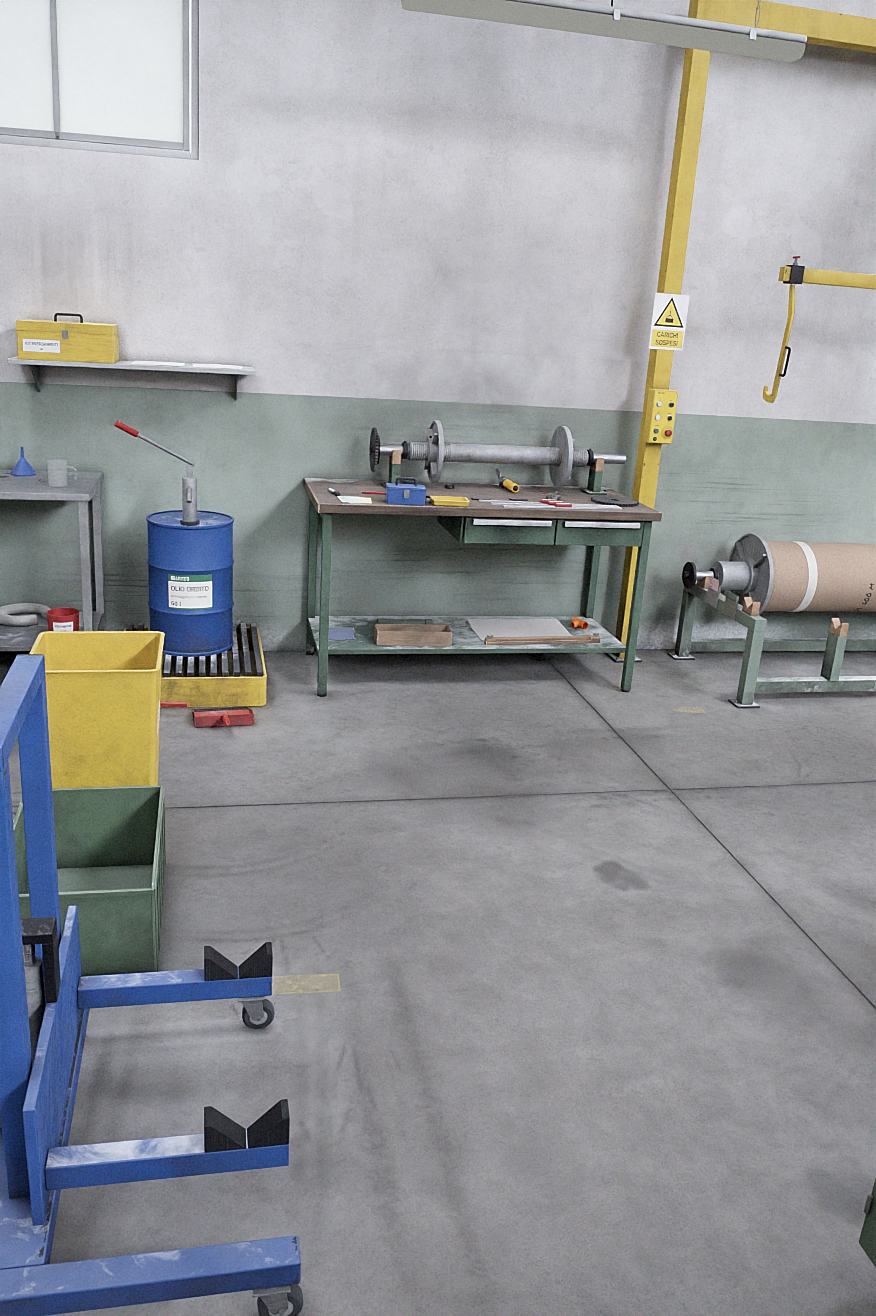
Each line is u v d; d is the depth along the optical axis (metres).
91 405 4.764
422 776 3.996
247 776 3.896
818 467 5.637
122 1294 1.679
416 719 4.554
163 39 4.377
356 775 3.967
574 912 3.139
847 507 5.753
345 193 4.701
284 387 4.919
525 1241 1.995
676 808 3.869
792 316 4.470
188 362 4.793
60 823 3.117
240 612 5.224
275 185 4.629
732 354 5.330
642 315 5.167
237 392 4.881
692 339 5.260
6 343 4.606
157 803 3.162
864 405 5.577
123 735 3.110
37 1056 1.789
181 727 4.300
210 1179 2.089
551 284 5.025
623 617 5.473
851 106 5.048
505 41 4.634
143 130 4.472
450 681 5.055
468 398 5.119
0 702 1.726
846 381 5.510
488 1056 2.498
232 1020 2.563
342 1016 2.606
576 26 3.725
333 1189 2.086
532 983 2.788
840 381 5.503
